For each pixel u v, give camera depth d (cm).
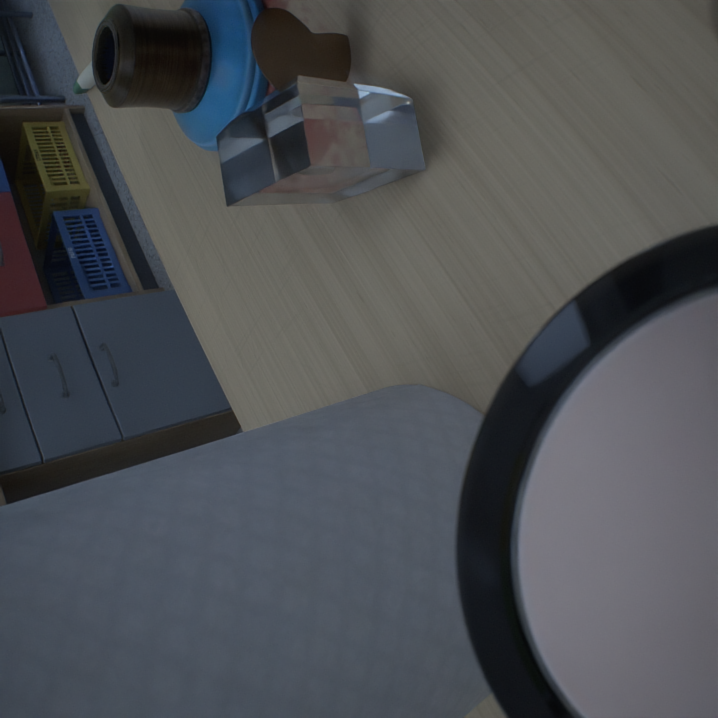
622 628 6.5
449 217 20.7
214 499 15.2
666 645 6.3
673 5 13.7
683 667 6.2
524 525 7.0
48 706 10.1
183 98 26.9
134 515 14.2
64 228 201.2
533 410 6.9
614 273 6.6
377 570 15.2
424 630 15.3
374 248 23.7
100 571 12.5
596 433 6.7
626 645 6.5
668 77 14.3
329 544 15.1
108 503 14.6
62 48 244.2
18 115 217.6
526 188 18.2
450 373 22.0
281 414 31.0
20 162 233.0
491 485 7.0
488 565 7.0
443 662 15.6
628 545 6.5
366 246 24.0
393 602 15.0
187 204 34.3
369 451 18.2
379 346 24.6
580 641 6.7
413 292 22.6
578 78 16.1
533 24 16.7
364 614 14.4
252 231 29.8
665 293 6.4
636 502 6.5
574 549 6.8
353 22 22.0
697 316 6.4
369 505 16.4
